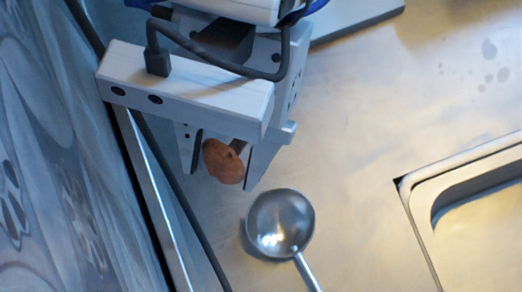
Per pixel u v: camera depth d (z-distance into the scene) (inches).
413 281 33.76
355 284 33.80
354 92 35.47
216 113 17.90
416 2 36.23
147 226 31.29
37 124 18.69
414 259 33.94
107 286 19.69
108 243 21.92
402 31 35.97
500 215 38.00
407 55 35.74
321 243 34.18
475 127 35.01
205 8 19.25
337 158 34.90
